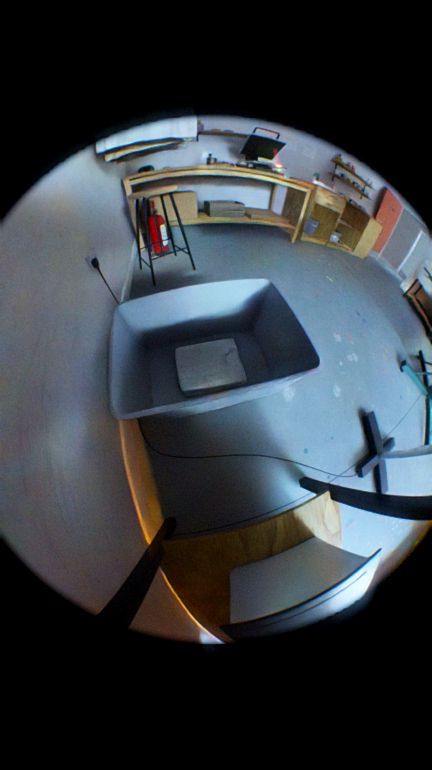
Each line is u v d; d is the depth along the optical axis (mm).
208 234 1395
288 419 688
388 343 906
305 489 526
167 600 216
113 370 424
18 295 152
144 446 636
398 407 692
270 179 689
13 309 145
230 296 632
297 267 1177
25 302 178
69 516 180
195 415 693
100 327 562
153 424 673
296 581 150
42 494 146
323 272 1198
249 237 1394
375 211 867
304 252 1348
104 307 609
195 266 1103
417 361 868
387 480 475
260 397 709
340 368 792
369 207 862
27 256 140
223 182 1050
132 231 1147
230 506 549
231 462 621
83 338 434
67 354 345
